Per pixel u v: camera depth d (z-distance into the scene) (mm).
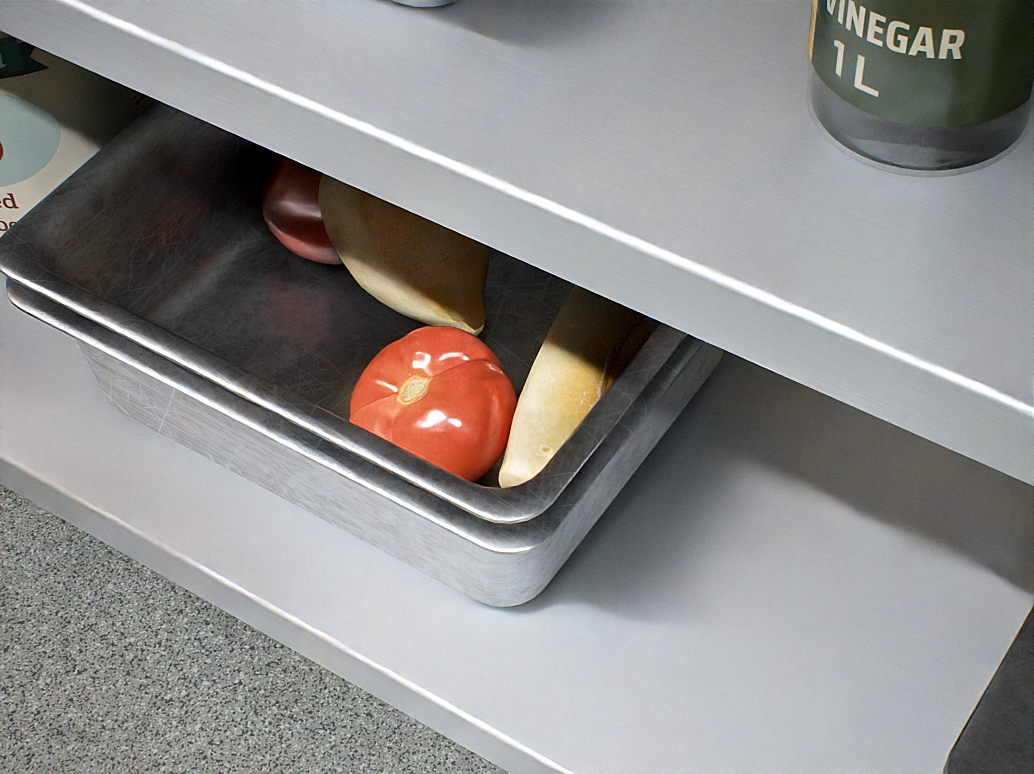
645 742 870
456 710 886
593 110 617
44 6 676
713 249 572
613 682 892
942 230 574
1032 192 583
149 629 1163
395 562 943
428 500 840
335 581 937
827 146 601
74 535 1213
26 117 1006
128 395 975
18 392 1028
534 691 890
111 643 1157
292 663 1142
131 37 658
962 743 741
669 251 573
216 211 1045
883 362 547
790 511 954
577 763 864
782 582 926
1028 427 531
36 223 935
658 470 975
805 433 988
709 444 985
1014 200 581
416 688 895
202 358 871
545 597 925
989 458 549
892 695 881
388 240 962
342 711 1119
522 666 900
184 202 1019
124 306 1007
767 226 578
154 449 997
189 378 894
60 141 1025
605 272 594
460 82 629
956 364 538
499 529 828
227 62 640
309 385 991
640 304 594
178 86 661
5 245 926
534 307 1022
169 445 999
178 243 1027
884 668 891
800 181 591
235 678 1137
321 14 656
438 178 611
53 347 1049
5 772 1100
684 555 939
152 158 986
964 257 566
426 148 608
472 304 987
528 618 918
